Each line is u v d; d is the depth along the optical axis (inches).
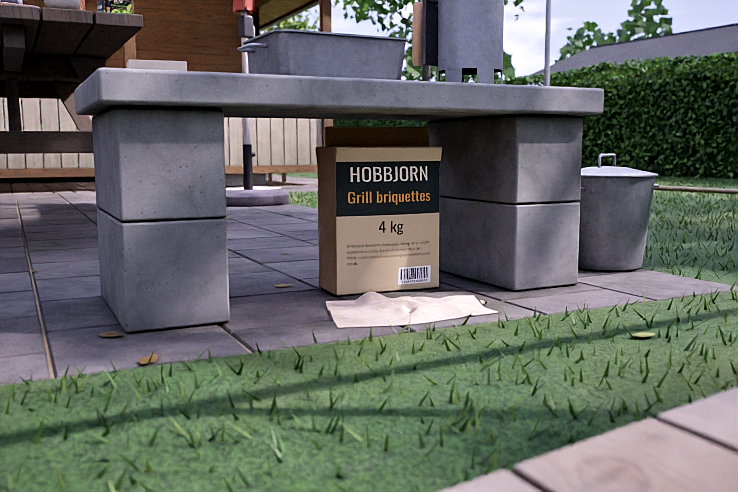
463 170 72.09
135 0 319.31
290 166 260.71
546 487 20.28
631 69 355.31
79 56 115.93
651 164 344.62
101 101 47.82
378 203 64.21
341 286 64.21
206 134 52.31
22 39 88.06
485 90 60.58
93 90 49.93
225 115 64.97
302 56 58.20
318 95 54.23
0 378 41.67
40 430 32.53
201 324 53.75
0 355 46.21
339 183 63.03
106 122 54.06
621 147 366.46
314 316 56.76
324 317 56.41
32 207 168.53
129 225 50.70
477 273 70.98
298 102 53.61
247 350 47.30
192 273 52.98
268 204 169.97
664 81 336.89
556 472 20.96
